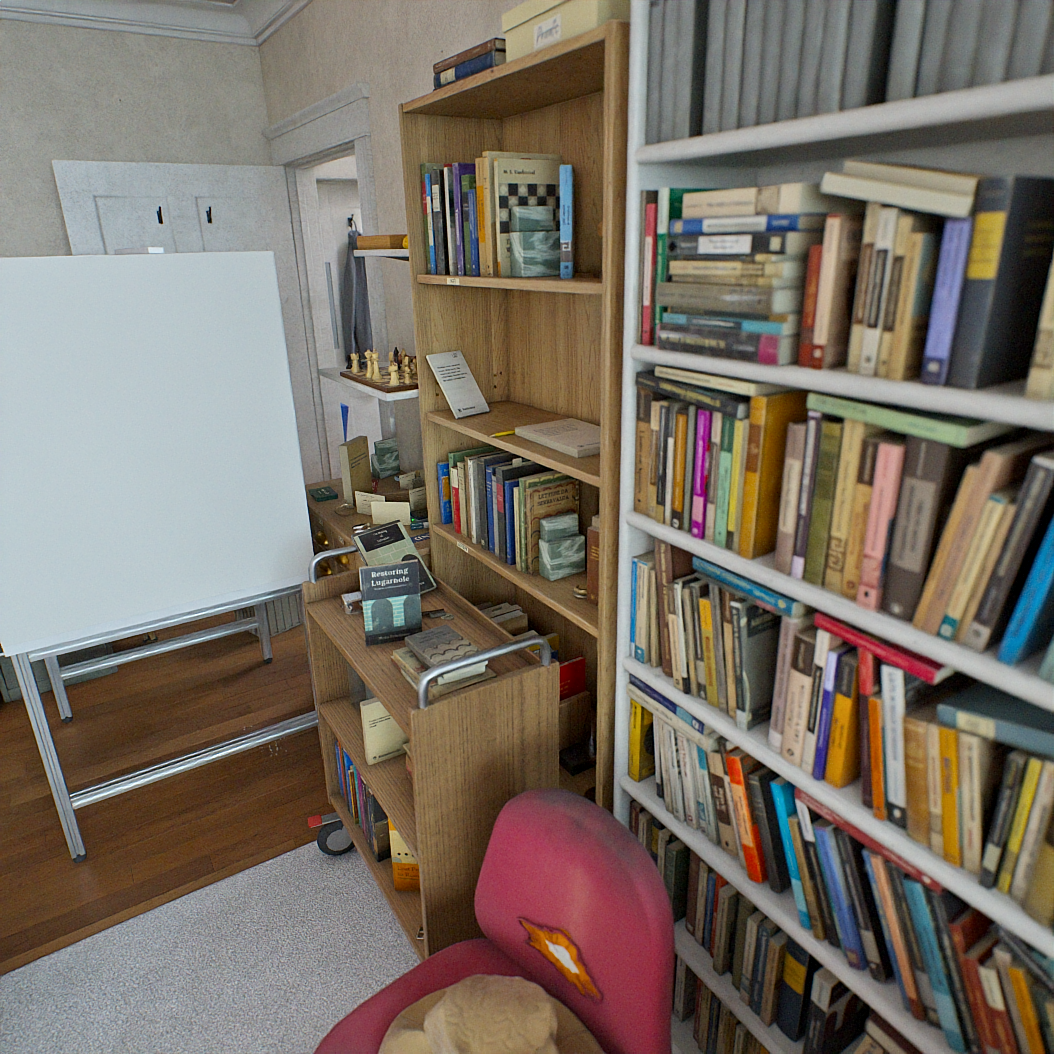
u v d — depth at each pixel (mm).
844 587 999
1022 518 792
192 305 1933
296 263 3593
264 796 2453
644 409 1258
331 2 2652
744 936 1350
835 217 895
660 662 1408
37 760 2655
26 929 1991
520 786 1605
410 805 1680
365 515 2450
